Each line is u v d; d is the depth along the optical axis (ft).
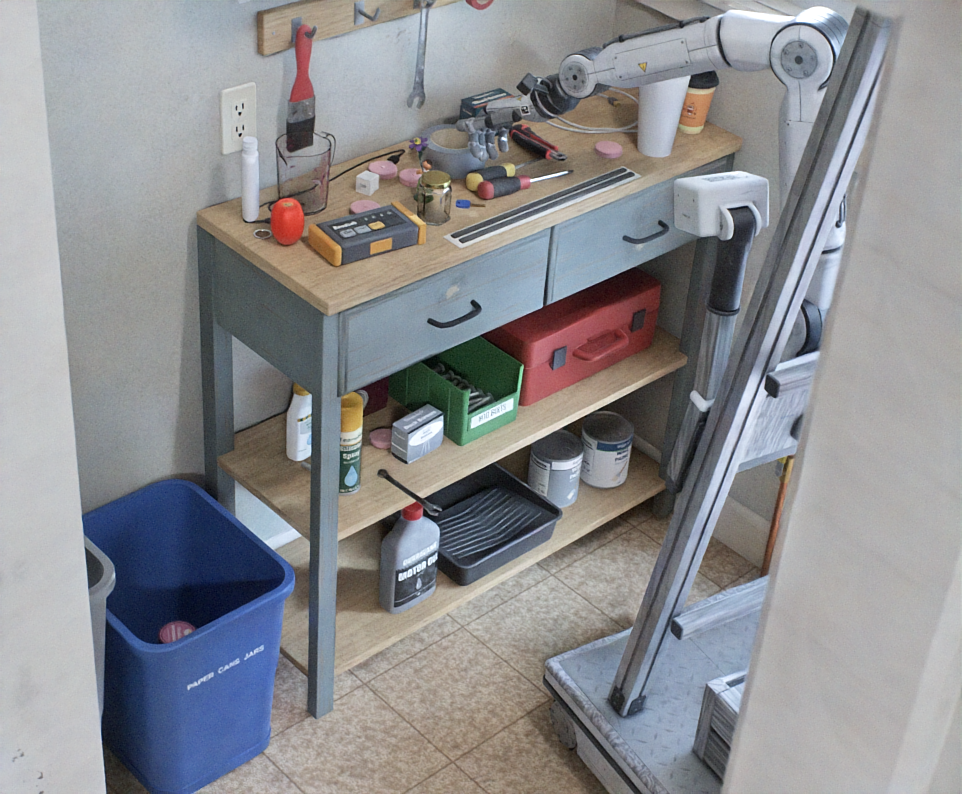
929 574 2.023
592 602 10.958
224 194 9.040
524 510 10.933
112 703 9.216
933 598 2.031
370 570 10.559
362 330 8.486
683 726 9.319
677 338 11.127
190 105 8.591
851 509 2.096
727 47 8.005
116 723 9.302
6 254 4.788
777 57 7.870
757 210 7.396
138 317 9.024
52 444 5.251
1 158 4.625
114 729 9.371
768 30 7.907
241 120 8.854
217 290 9.043
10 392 5.036
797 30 7.768
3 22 4.431
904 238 1.894
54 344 5.067
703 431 7.942
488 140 9.121
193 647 8.570
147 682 8.674
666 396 11.540
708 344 7.748
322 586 9.330
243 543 9.294
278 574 9.110
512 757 9.787
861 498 2.076
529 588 11.025
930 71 1.802
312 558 9.248
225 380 9.437
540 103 8.722
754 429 8.276
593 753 9.443
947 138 1.798
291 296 8.496
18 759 5.828
